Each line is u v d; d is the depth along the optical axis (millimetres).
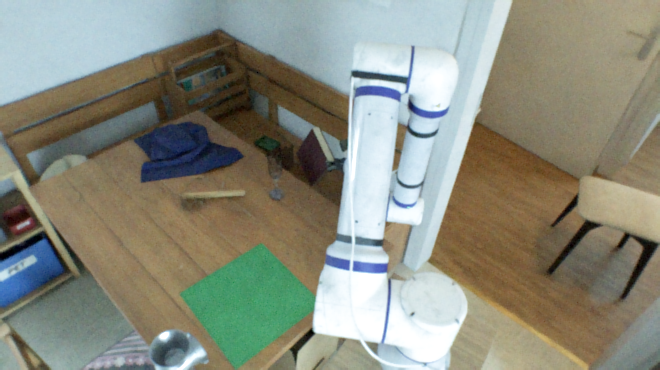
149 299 1323
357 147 1048
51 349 1958
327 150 1783
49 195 1638
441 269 2354
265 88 2410
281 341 1237
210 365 1179
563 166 2982
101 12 2013
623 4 2297
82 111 2134
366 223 1029
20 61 1865
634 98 2478
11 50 1818
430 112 1116
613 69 2474
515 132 3169
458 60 1539
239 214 1595
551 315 2164
